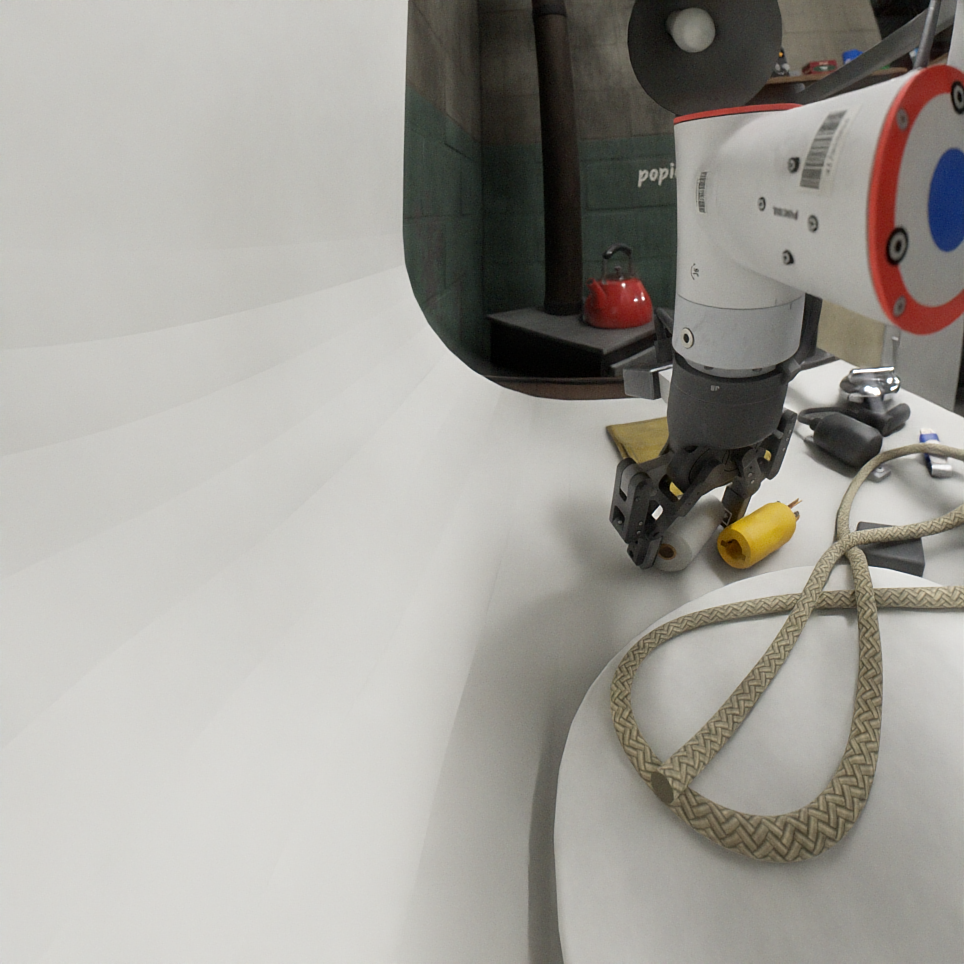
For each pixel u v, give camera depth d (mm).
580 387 506
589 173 1605
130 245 187
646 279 1432
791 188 108
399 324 473
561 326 1021
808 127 111
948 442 106
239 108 291
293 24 367
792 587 72
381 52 568
